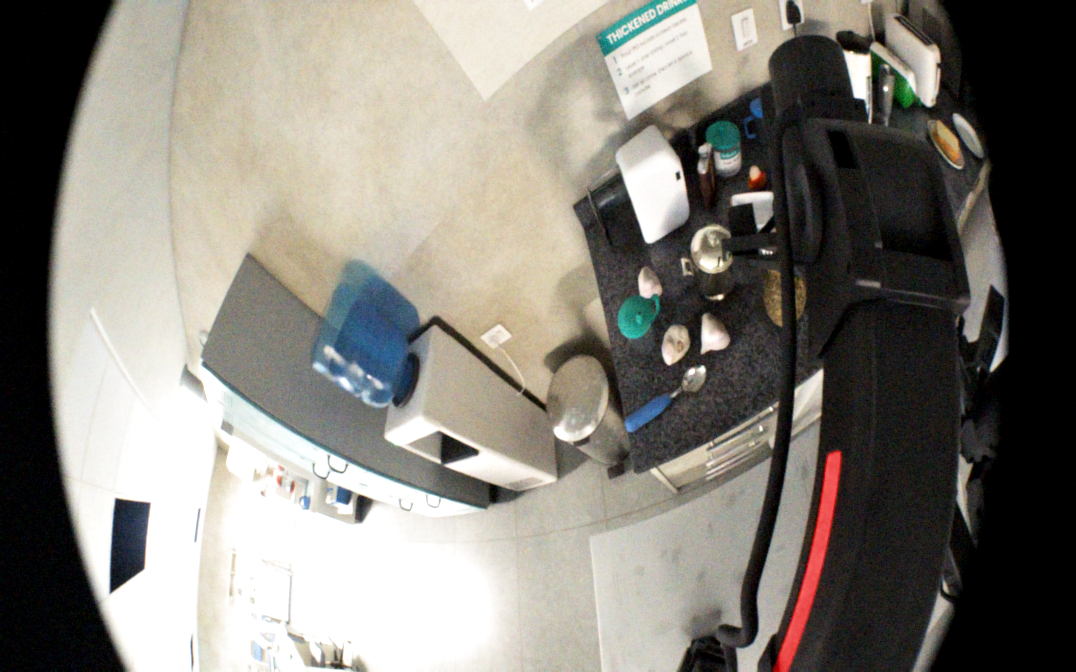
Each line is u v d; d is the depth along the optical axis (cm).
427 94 59.6
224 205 61.4
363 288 99.9
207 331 104.7
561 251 96.3
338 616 224.3
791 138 9.6
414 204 79.9
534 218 87.1
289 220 74.4
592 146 72.2
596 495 137.1
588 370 112.8
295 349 91.8
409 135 65.9
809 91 7.4
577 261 99.6
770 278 39.2
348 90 54.1
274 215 71.5
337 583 250.7
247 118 47.2
